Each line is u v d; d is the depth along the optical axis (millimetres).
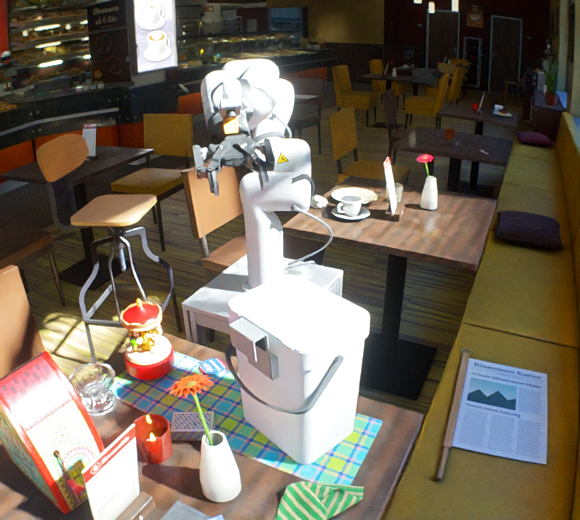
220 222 2279
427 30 11955
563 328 1645
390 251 1627
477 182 4705
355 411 949
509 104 9988
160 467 823
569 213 2625
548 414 1266
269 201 1190
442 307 2673
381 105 8948
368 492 770
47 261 3282
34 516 695
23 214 4177
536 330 1646
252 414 894
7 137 4549
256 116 971
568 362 1468
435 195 1894
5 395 651
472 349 1571
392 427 905
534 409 1286
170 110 5714
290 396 767
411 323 2544
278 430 838
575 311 1741
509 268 2076
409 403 2008
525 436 1196
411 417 926
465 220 1822
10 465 792
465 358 1505
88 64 8786
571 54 4131
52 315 2654
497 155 2741
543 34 10496
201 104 7615
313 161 5355
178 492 774
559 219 2604
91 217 1948
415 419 920
